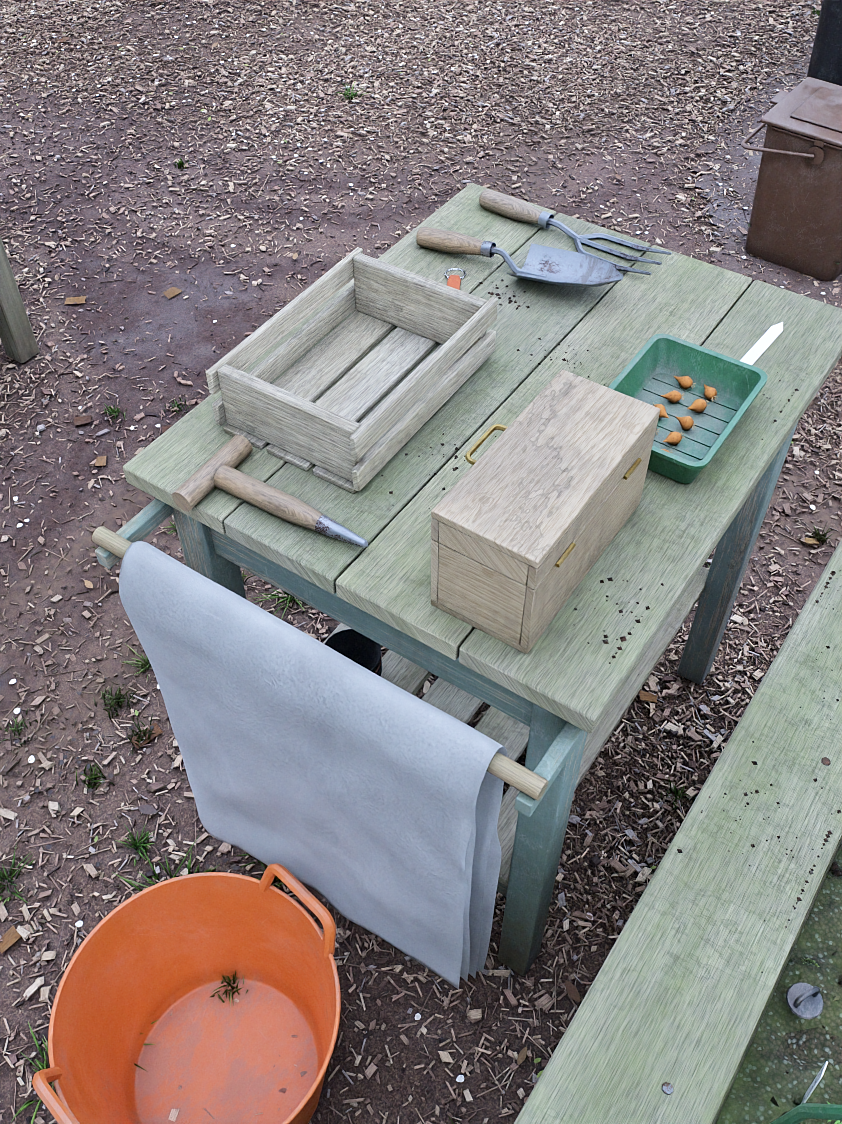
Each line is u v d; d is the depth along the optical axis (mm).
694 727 1918
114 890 1732
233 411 1234
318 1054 1548
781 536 2232
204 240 2985
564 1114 936
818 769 1160
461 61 3716
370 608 1103
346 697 1072
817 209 2693
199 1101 1512
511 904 1470
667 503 1180
